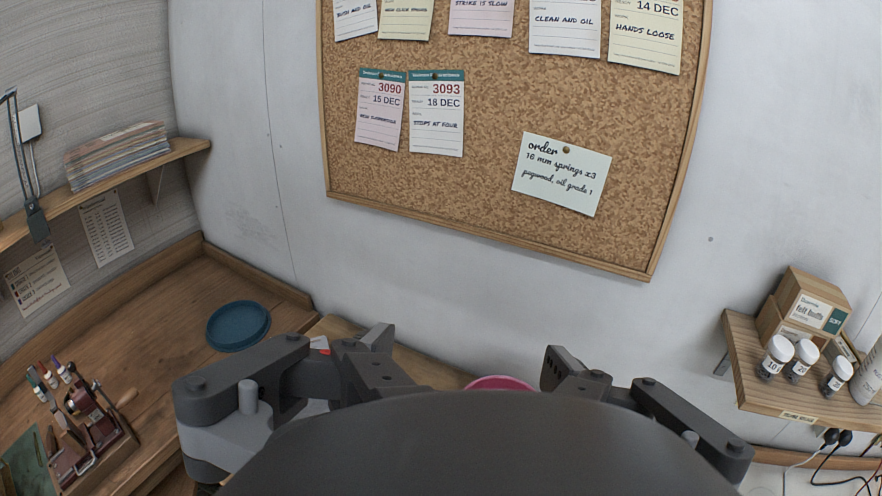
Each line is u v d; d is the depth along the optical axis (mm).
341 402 94
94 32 493
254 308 868
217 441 56
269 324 821
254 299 906
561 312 554
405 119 512
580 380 90
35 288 513
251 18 563
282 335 109
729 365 432
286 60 574
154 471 471
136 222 836
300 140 650
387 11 435
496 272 579
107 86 609
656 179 384
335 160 614
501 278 579
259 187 785
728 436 59
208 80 712
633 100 355
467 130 476
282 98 622
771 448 426
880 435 234
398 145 539
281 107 634
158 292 887
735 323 377
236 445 56
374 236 671
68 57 450
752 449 51
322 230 738
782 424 409
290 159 688
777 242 332
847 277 272
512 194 490
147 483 448
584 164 421
